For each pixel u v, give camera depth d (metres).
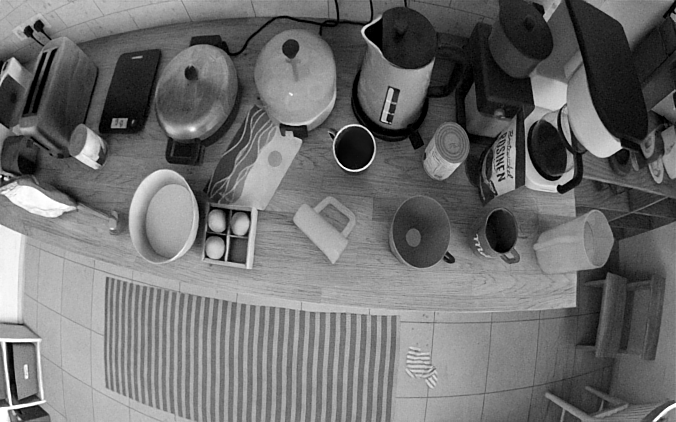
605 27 0.416
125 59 0.778
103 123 0.739
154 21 0.797
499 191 0.607
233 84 0.674
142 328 1.509
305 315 1.527
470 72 0.655
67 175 0.731
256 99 0.755
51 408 1.366
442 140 0.622
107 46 0.815
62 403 1.385
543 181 0.660
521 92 0.551
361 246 0.684
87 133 0.644
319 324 1.517
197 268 0.679
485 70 0.561
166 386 1.447
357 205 0.701
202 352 1.489
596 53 0.402
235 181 0.715
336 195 0.706
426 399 1.432
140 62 0.772
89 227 0.700
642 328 1.168
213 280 0.674
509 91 0.551
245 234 0.666
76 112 0.707
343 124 0.738
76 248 0.689
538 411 1.376
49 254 1.593
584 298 1.493
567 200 0.694
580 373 1.400
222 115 0.663
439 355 1.476
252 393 1.449
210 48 0.676
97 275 1.569
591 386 1.373
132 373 1.455
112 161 0.734
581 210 1.239
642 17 0.463
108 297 1.541
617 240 1.536
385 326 1.510
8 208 0.717
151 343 1.494
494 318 1.501
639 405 0.831
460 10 0.701
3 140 0.639
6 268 1.358
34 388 1.295
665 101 0.682
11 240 1.434
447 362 1.467
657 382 0.884
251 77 0.768
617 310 1.230
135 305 1.534
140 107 0.743
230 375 1.466
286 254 0.683
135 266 0.680
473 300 0.656
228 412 1.426
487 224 0.682
